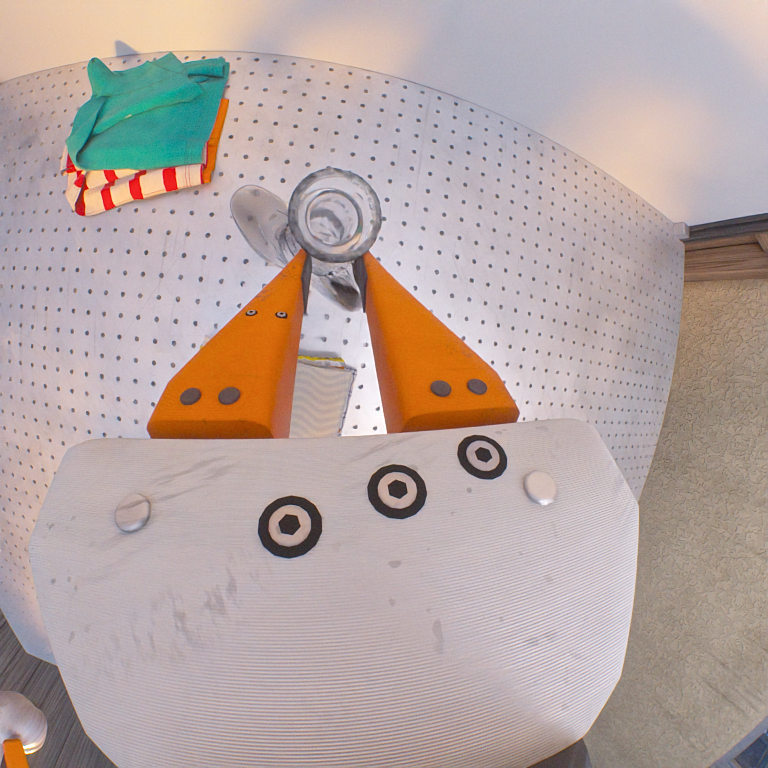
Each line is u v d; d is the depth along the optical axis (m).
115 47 0.197
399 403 0.062
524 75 0.258
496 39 0.217
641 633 0.697
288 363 0.077
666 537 0.751
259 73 0.270
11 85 0.164
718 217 0.360
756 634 0.325
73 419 0.279
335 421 0.326
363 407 0.360
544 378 0.414
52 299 0.254
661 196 0.391
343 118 0.303
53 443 0.274
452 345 0.075
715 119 0.186
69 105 0.211
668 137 0.258
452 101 0.327
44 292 0.249
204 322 0.306
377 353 0.090
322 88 0.291
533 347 0.402
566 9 0.153
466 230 0.357
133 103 0.210
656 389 0.493
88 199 0.241
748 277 0.559
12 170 0.203
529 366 0.405
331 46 0.258
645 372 0.475
